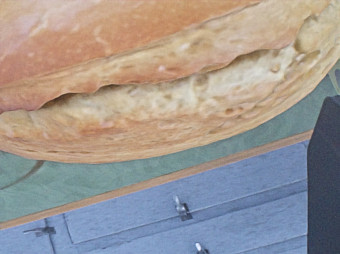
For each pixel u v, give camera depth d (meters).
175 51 0.120
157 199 1.511
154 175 0.336
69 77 0.127
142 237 1.467
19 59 0.127
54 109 0.142
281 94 0.138
